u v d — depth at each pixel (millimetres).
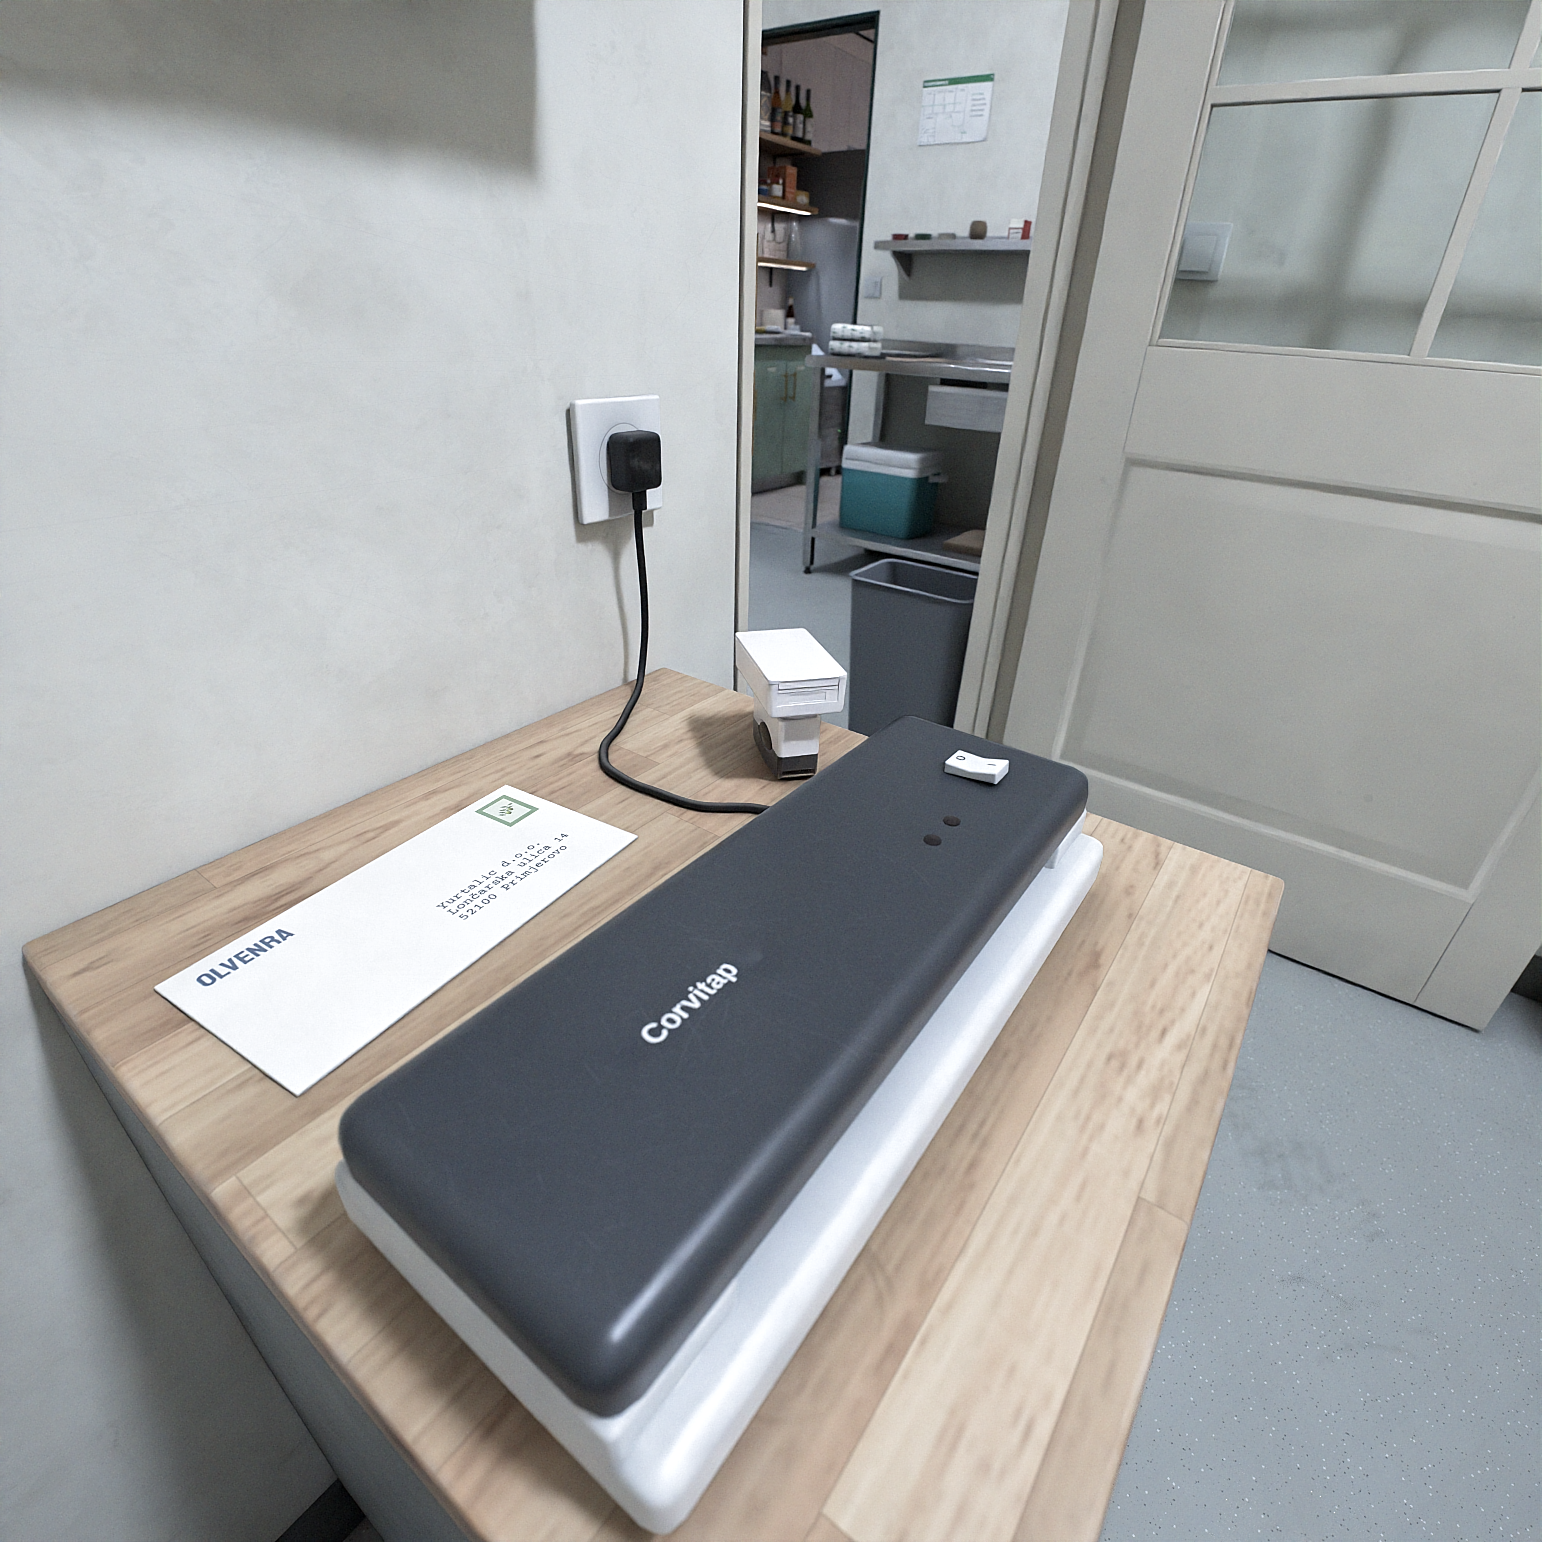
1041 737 1621
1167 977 397
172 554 391
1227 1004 382
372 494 462
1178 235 1181
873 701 1951
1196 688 1412
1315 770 1349
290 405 412
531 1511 210
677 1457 194
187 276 359
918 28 3017
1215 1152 1143
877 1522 211
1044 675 1567
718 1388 207
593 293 538
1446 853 1280
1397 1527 772
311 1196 283
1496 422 1048
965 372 2834
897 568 1974
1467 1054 1313
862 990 279
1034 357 1398
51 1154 431
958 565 3160
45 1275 448
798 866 341
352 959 384
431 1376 236
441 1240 206
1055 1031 364
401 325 444
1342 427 1148
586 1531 207
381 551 478
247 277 378
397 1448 238
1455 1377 891
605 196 521
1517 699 1150
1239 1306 958
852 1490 217
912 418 3644
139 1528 553
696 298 614
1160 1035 364
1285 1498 793
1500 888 1251
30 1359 454
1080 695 1547
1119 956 409
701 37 538
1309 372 1146
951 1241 279
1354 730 1291
